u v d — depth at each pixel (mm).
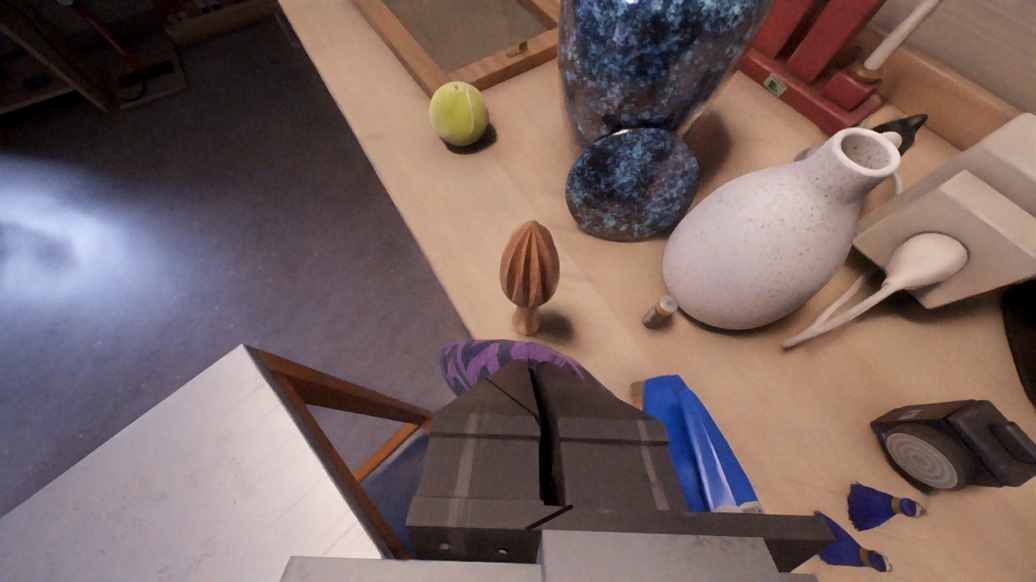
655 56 238
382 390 1167
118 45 1628
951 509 277
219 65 1823
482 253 371
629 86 262
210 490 285
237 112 1687
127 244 1396
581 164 314
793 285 246
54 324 1264
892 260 280
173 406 311
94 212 1458
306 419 332
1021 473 227
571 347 330
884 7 435
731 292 269
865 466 290
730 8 217
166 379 1185
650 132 288
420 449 1096
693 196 325
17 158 1577
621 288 354
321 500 282
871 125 442
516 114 452
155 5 1866
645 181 312
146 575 263
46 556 268
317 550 268
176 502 281
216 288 1318
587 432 82
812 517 68
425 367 1197
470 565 64
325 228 1422
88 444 1105
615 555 62
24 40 1399
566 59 287
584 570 60
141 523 276
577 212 351
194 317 1272
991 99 389
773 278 246
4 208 1468
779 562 72
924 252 269
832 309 337
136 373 1193
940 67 411
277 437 300
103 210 1462
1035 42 358
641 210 334
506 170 415
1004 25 368
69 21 1758
